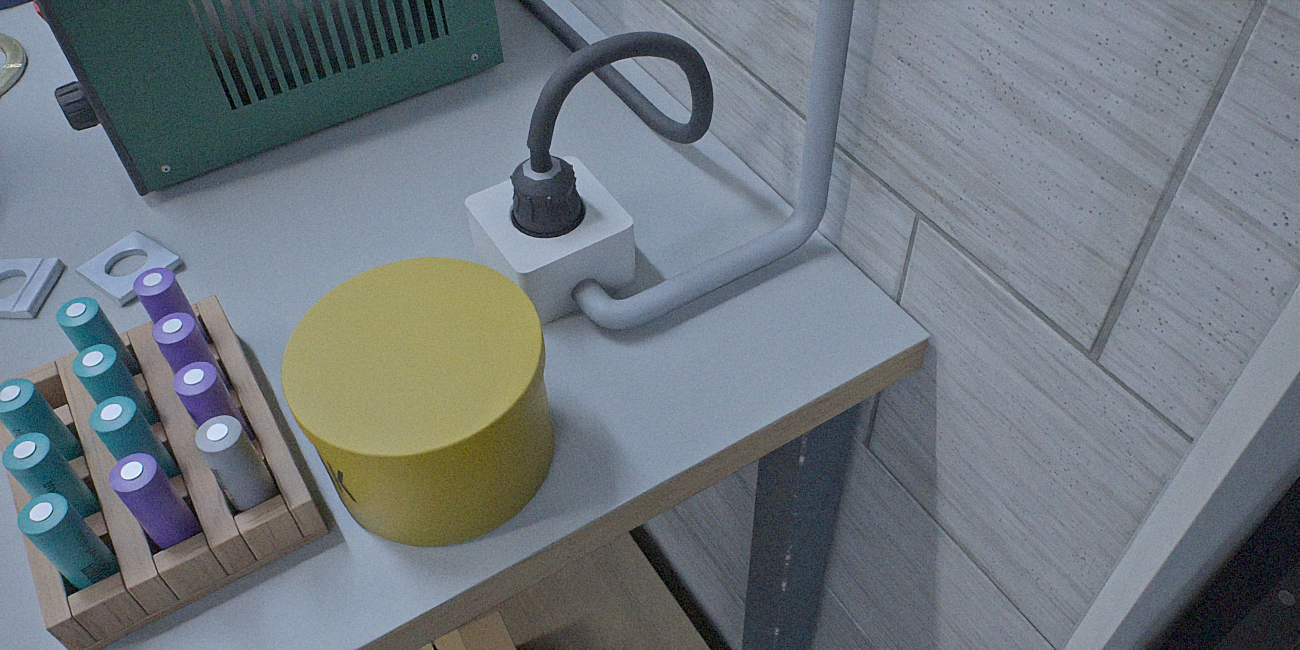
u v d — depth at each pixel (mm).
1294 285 344
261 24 584
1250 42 322
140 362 498
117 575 423
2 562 463
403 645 449
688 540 1090
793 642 806
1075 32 379
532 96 678
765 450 517
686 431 499
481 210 545
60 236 602
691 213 600
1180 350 398
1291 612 464
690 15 617
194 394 434
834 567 781
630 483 480
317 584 451
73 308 467
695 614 1195
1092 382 449
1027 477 520
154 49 561
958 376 535
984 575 599
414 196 617
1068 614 539
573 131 653
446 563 456
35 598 450
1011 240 457
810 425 526
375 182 626
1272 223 342
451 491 429
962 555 609
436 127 660
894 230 528
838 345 532
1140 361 419
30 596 451
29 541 435
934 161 479
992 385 513
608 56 489
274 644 433
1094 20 370
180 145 605
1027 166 429
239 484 432
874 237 547
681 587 1198
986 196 459
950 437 566
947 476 586
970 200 469
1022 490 528
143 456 413
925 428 585
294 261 583
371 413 414
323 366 430
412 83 663
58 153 653
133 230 604
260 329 550
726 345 534
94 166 644
